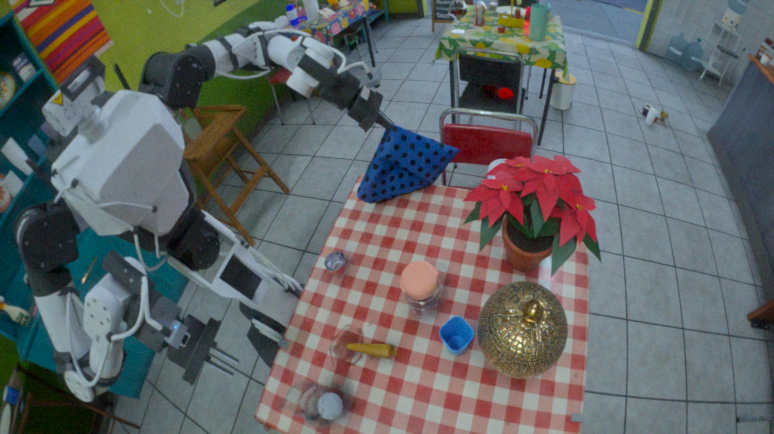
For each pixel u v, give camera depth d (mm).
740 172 1797
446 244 835
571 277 767
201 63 454
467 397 625
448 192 934
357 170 2084
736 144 1842
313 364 668
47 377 699
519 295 560
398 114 2429
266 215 1912
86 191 268
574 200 540
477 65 1420
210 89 1807
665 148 2168
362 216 899
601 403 1233
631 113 2426
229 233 711
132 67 1096
